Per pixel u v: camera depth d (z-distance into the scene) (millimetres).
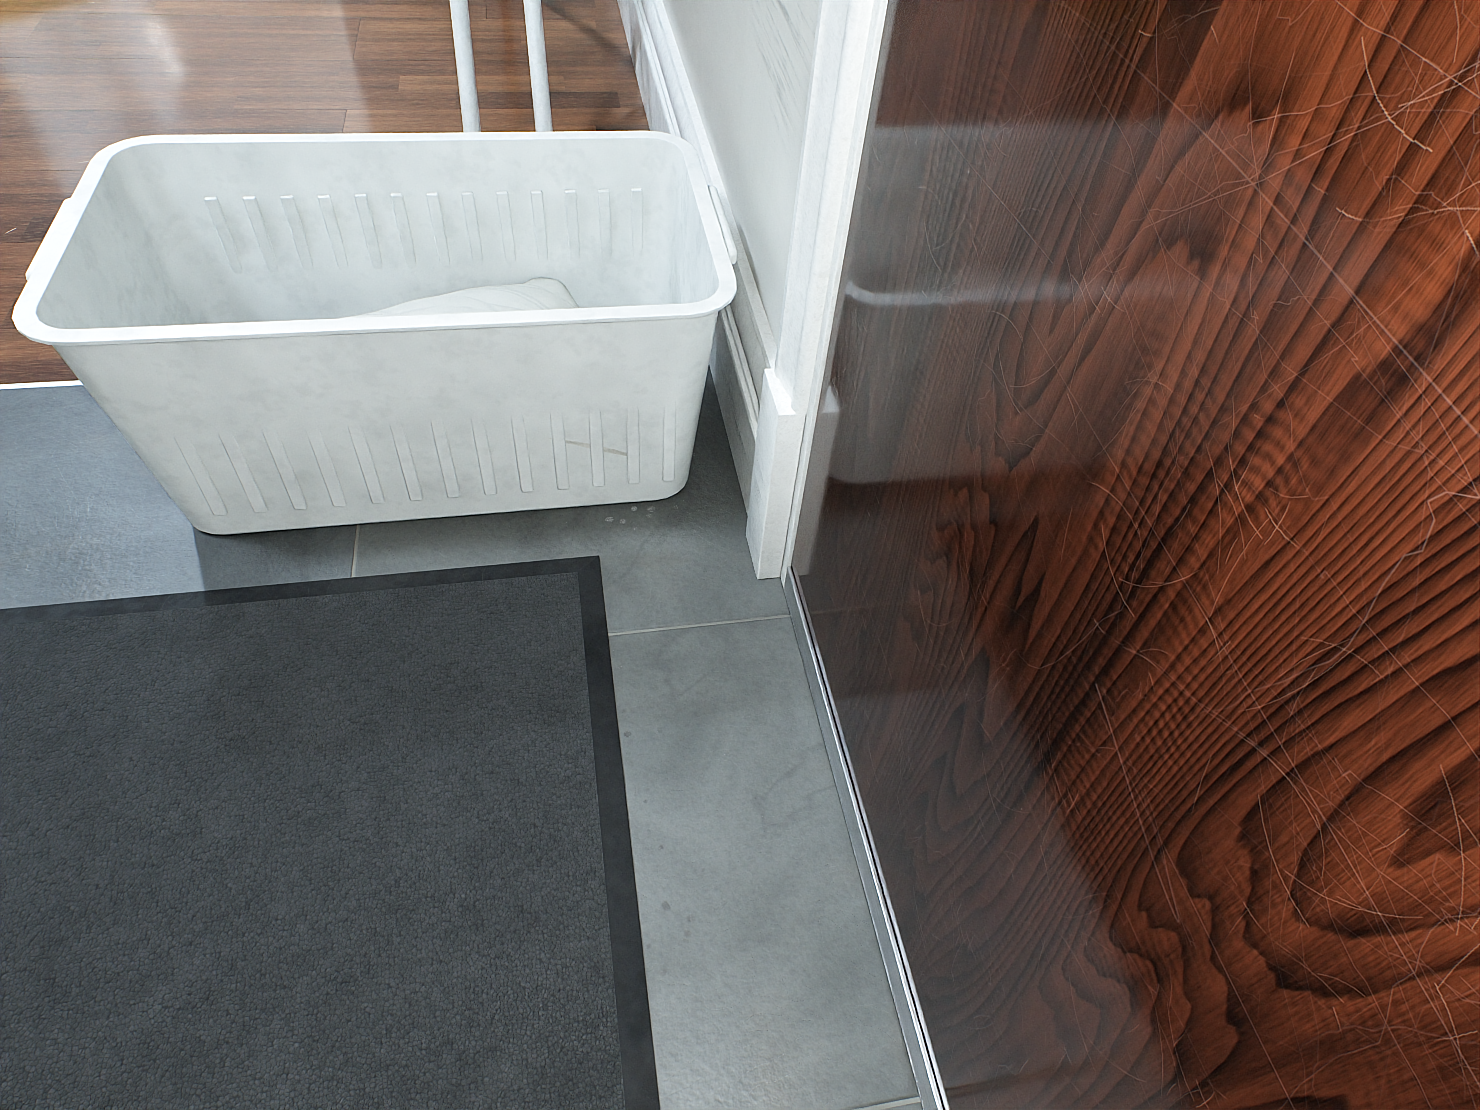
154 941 651
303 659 806
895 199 530
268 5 1700
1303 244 247
